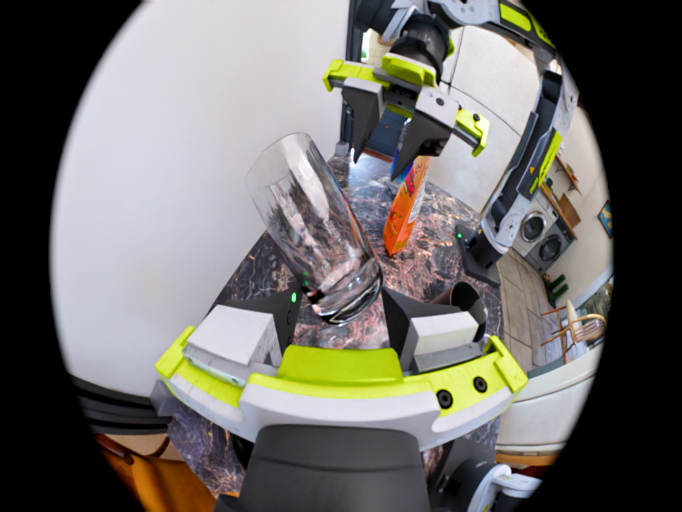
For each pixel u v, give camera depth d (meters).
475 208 0.843
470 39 0.269
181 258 0.160
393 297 0.100
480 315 0.164
